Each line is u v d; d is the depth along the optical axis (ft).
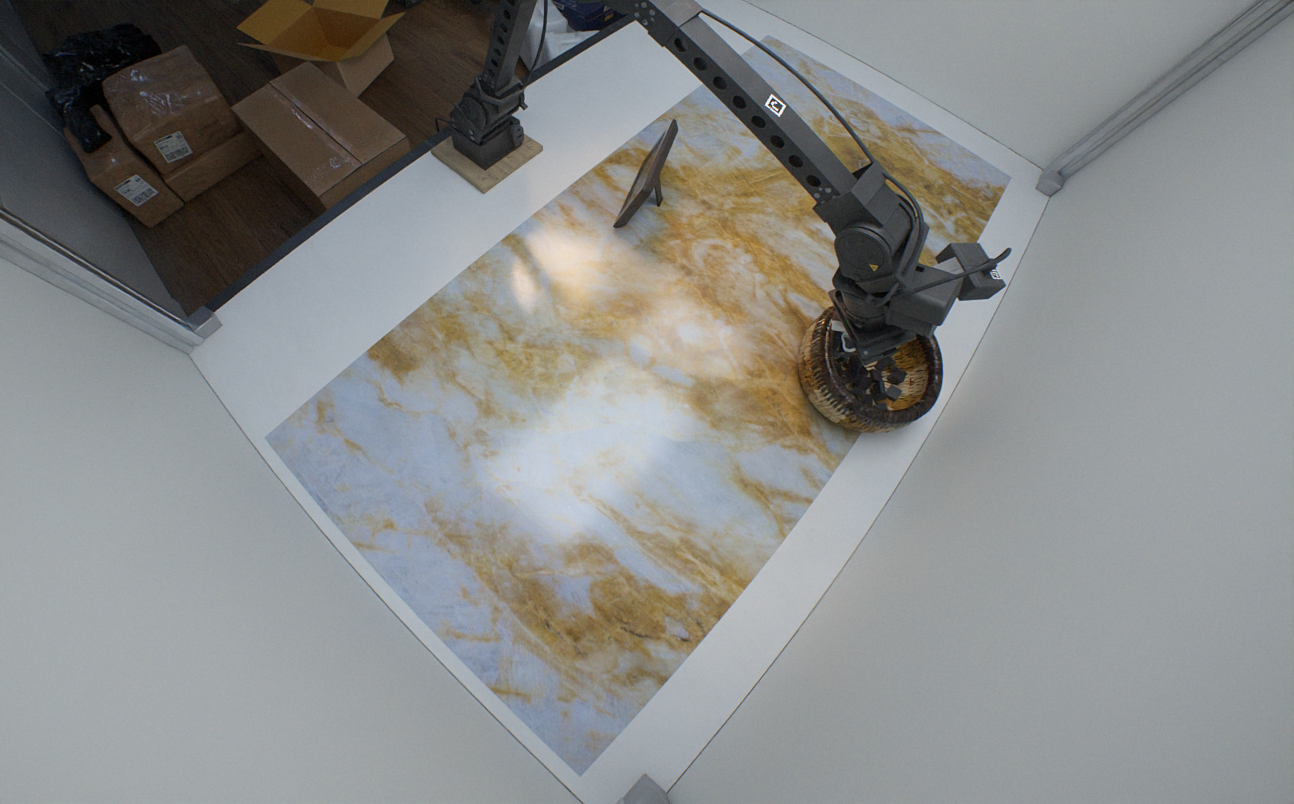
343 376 2.589
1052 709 0.894
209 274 5.759
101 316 1.993
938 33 3.181
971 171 3.232
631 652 1.999
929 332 1.587
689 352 2.644
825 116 3.444
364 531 2.237
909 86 3.610
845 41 3.734
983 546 1.471
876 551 2.010
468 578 2.149
